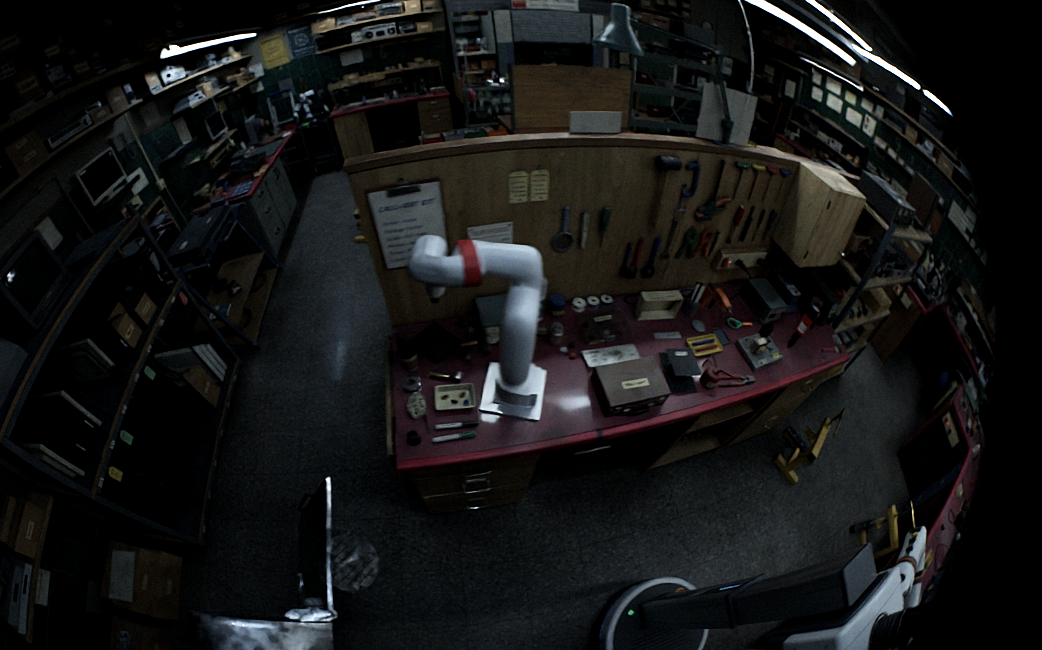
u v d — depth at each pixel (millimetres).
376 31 3515
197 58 2843
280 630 922
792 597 337
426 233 1134
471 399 1202
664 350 1164
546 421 1102
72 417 1148
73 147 1521
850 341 1141
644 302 1196
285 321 2914
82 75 1247
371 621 1458
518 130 2700
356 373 2447
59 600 1043
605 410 1049
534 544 1570
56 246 1497
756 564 1101
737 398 964
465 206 1066
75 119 1399
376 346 2566
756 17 2174
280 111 4486
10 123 790
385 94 4020
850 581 195
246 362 2703
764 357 995
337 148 4910
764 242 1090
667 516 1465
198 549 1794
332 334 2718
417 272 806
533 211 1078
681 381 1066
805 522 1085
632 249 1184
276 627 924
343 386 2397
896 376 1164
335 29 3601
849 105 1383
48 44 848
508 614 1376
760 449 1483
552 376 1200
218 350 2796
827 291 931
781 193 881
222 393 2454
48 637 845
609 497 1624
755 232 1057
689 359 1046
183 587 1636
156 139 2414
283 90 4209
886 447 958
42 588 970
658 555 1356
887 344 1240
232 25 3313
